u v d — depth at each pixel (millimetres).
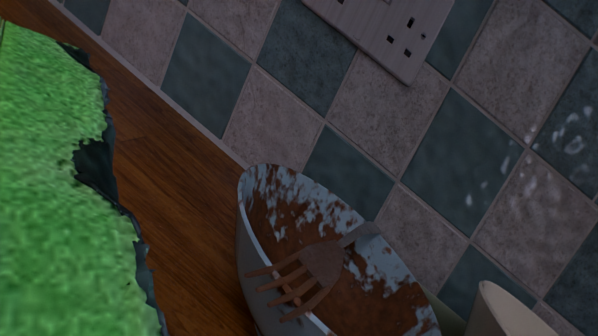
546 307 338
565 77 301
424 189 342
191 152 319
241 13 350
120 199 205
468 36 312
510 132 320
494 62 311
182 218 231
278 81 356
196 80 371
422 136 337
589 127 303
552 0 293
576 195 315
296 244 254
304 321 128
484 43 310
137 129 286
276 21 344
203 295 188
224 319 184
